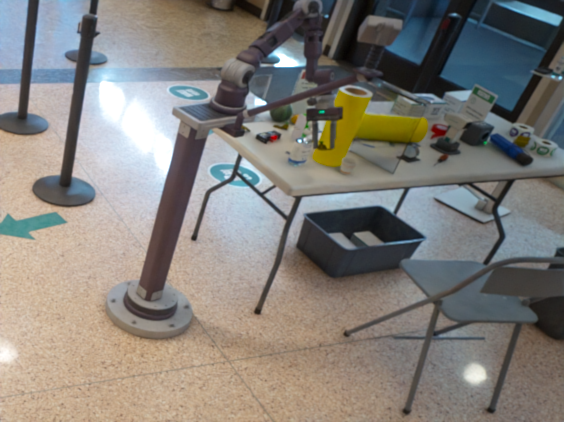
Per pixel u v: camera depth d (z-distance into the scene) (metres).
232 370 2.733
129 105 4.865
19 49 5.592
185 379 2.664
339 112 2.397
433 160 2.848
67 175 3.663
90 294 3.039
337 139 2.626
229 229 3.618
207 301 3.087
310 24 2.367
